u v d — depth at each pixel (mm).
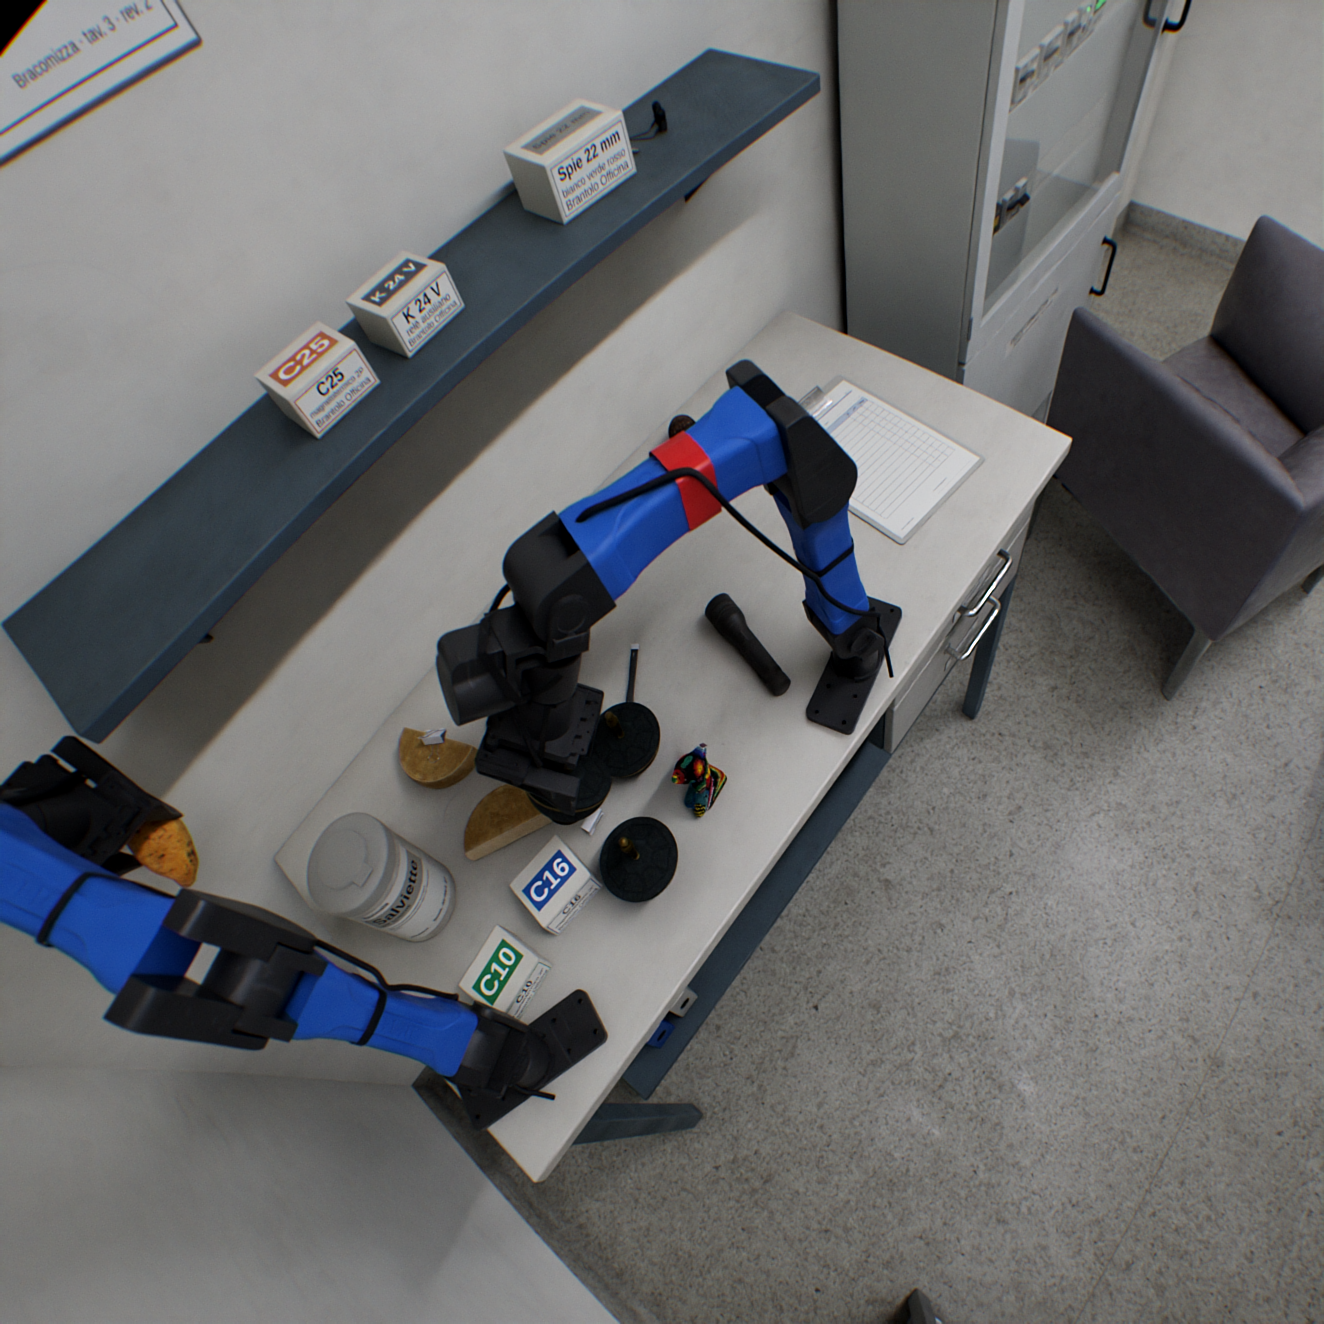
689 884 877
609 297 950
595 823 914
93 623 559
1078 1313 1359
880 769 1670
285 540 582
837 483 594
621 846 796
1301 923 1599
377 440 607
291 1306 791
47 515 565
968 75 904
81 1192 709
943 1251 1436
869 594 1007
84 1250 663
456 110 661
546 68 708
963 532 1033
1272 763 1756
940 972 1661
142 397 578
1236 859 1676
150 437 597
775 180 1073
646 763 886
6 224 471
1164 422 1373
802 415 512
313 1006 516
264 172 568
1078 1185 1454
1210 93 2179
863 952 1697
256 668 800
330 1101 1242
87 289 519
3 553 554
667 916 865
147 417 588
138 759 727
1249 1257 1356
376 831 756
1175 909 1650
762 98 775
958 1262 1425
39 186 475
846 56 985
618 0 729
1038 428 1100
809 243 1228
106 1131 793
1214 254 2521
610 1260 1491
